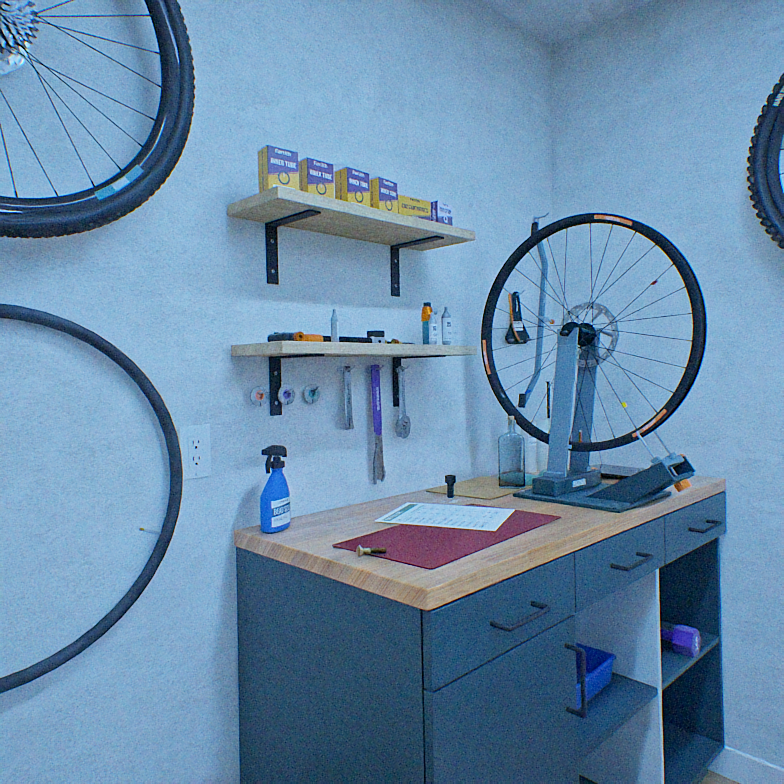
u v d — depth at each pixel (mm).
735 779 1981
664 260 2083
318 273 1601
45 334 1164
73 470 1199
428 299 1892
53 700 1181
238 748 1451
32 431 1151
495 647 1127
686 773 1829
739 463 1946
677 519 1691
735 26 1923
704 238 1995
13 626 1134
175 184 1336
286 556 1269
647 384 2134
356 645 1133
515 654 1170
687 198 2028
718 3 1955
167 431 1292
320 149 1604
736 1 1920
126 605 1235
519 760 1179
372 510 1578
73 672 1204
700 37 1991
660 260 2092
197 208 1370
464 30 2000
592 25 2223
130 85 1272
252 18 1466
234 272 1433
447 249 1952
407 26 1821
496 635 1129
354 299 1686
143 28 1290
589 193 2260
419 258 1863
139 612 1288
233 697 1440
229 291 1425
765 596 1911
